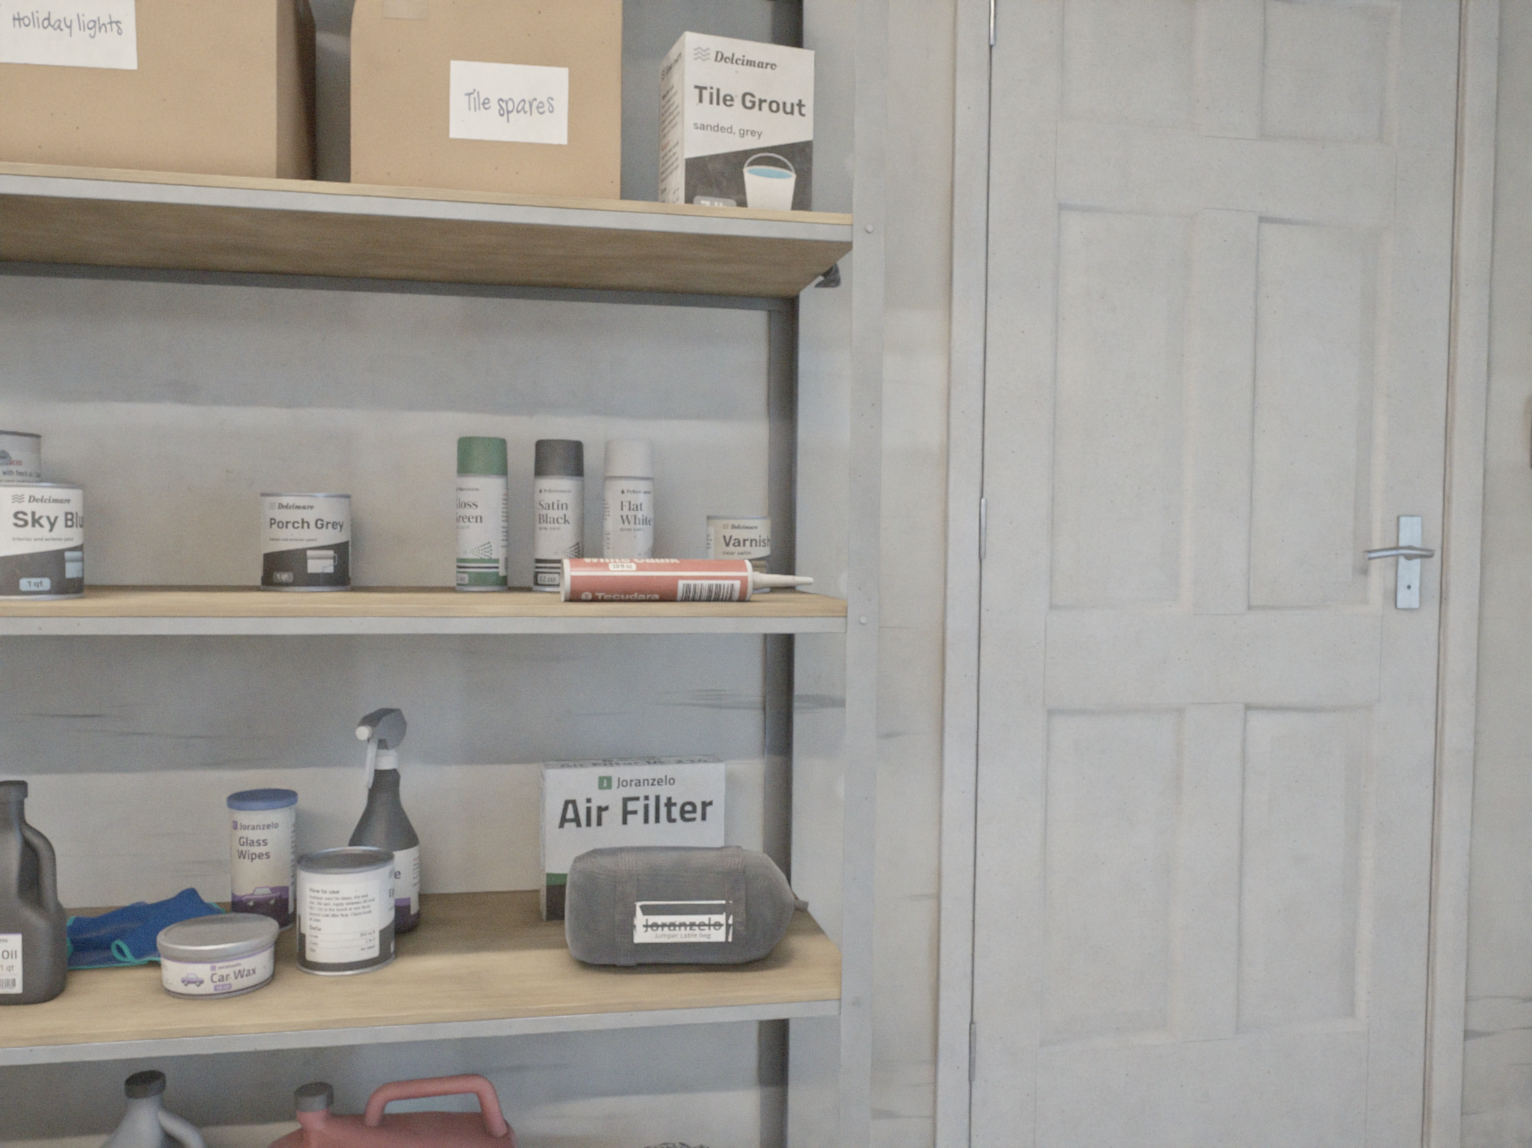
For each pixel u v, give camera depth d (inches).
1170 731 79.39
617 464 65.45
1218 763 79.66
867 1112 56.88
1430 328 81.19
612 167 57.36
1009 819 77.17
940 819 76.10
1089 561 77.63
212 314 67.52
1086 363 77.07
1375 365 81.09
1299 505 80.14
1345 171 79.63
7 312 65.66
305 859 58.87
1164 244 77.70
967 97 74.17
